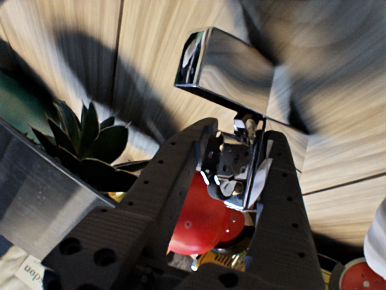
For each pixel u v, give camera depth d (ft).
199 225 0.727
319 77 0.401
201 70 0.353
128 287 0.266
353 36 0.326
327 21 0.332
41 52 0.973
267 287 0.239
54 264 0.251
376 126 0.400
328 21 0.332
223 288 0.230
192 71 0.358
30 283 3.271
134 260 0.269
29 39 0.950
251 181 0.429
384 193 0.491
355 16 0.307
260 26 0.397
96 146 0.842
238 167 0.414
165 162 0.388
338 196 0.584
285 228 0.308
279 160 0.377
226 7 0.406
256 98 0.411
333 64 0.372
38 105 1.256
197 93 0.404
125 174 0.816
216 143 0.425
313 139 0.505
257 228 0.311
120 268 0.246
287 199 0.339
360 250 0.695
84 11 0.624
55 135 0.828
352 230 0.648
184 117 0.723
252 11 0.386
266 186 0.350
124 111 0.921
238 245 0.853
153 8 0.494
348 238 0.687
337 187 0.570
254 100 0.409
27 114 1.192
